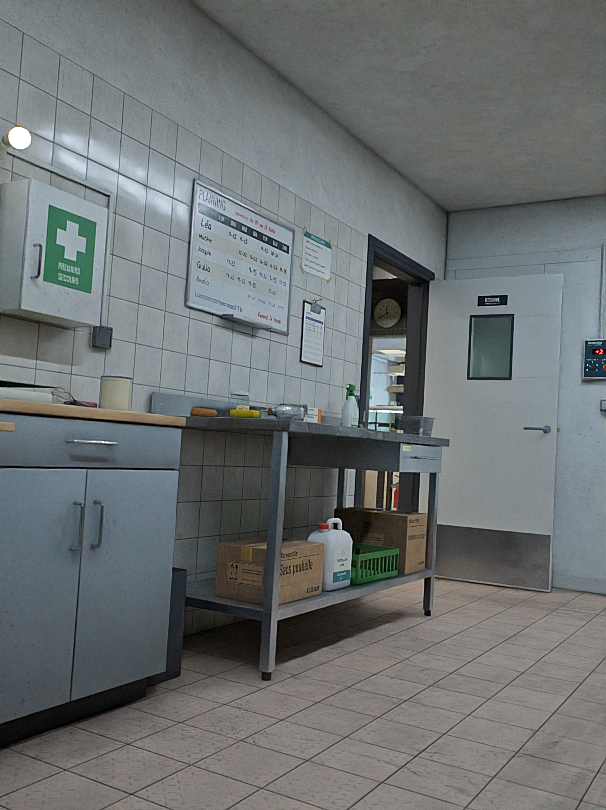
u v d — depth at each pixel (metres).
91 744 2.040
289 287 3.877
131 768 1.905
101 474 2.188
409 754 2.101
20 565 1.958
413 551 3.821
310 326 4.056
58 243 2.455
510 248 5.468
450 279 5.669
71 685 2.112
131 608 2.302
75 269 2.516
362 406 4.590
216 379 3.396
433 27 3.286
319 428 2.867
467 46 3.421
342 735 2.211
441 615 3.987
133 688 2.399
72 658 2.111
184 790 1.801
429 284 5.448
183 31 3.164
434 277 5.514
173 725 2.215
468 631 3.651
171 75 3.107
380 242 4.754
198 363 3.288
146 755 1.989
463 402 5.218
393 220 4.925
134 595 2.311
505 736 2.279
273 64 3.681
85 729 2.143
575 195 5.220
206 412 2.973
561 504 5.144
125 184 2.900
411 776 1.955
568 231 5.272
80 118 2.708
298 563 2.932
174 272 3.146
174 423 2.438
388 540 3.790
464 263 5.624
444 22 3.243
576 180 4.946
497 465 5.079
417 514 3.864
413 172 4.971
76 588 2.118
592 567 5.014
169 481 2.436
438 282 5.366
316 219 4.104
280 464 2.722
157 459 2.386
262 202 3.672
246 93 3.545
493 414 5.117
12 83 2.466
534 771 2.032
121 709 2.318
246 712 2.356
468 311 5.251
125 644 2.283
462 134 4.348
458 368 5.252
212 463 3.384
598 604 4.577
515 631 3.711
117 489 2.243
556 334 4.969
